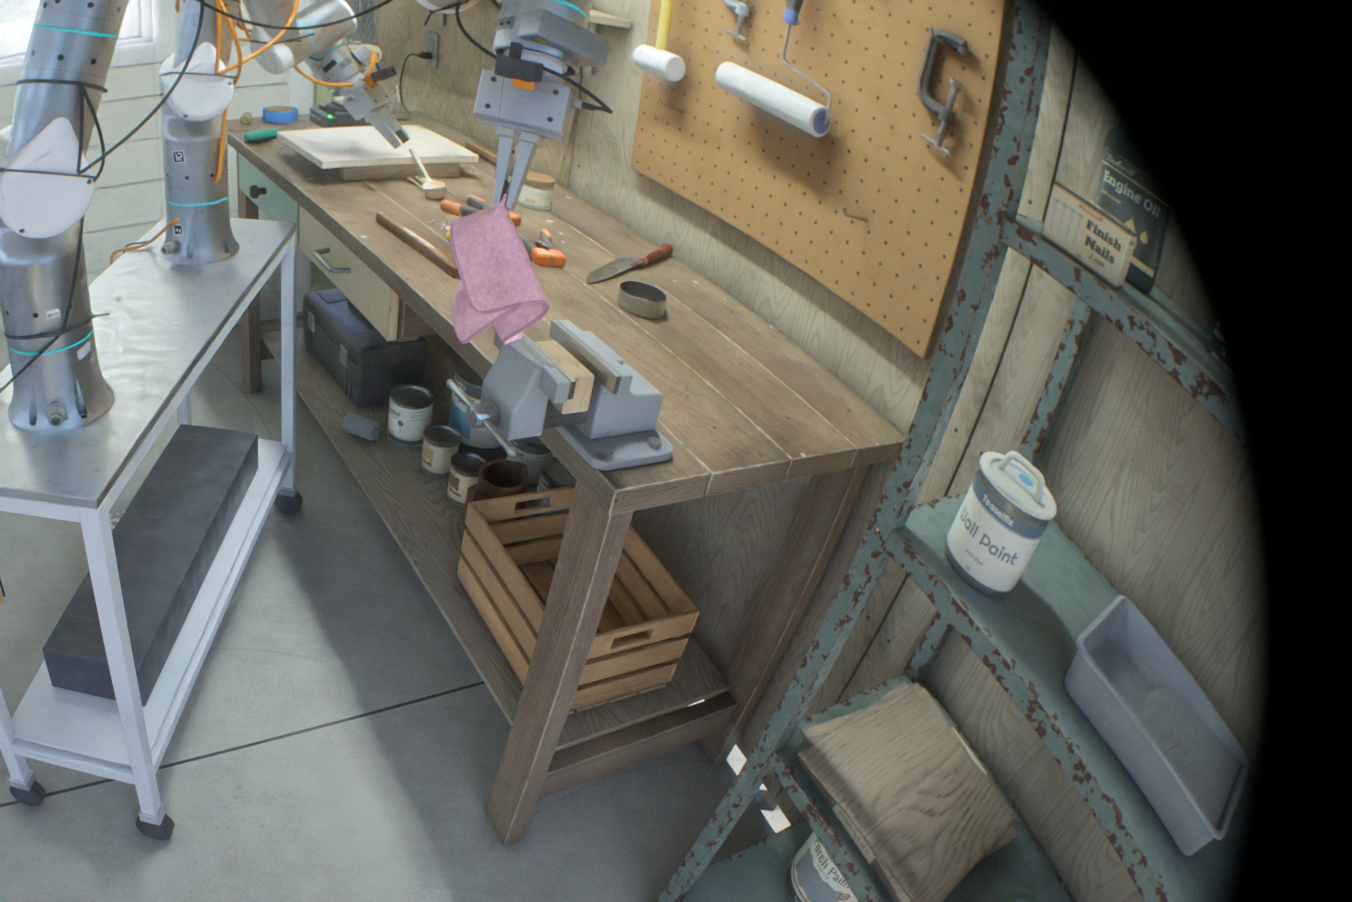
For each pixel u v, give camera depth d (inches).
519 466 74.22
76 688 64.35
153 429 49.20
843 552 53.18
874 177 39.13
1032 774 38.72
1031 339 32.90
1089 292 18.82
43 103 33.59
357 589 84.96
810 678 40.06
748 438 42.87
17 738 62.48
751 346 51.01
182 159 58.41
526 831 66.46
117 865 64.50
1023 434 35.51
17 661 78.54
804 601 56.65
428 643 80.15
